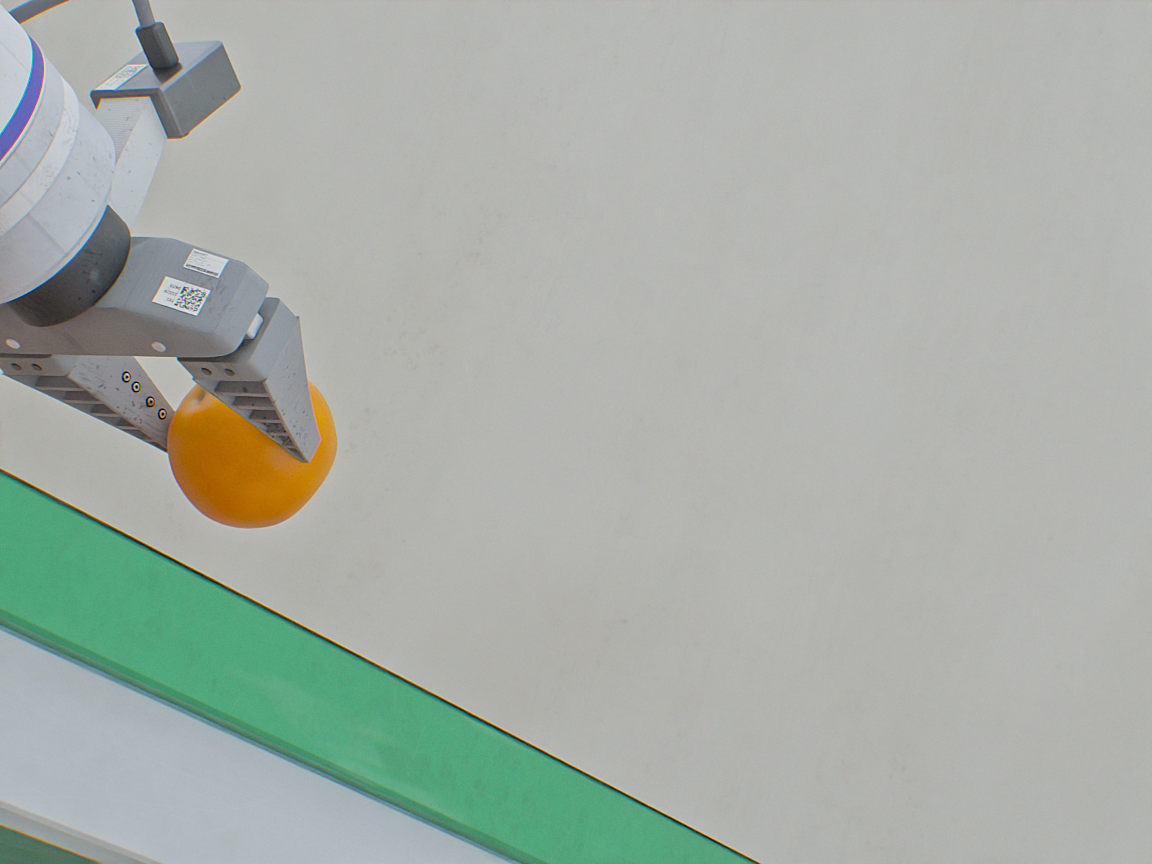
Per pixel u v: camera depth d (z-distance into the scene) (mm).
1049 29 2236
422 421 2368
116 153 1332
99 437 2500
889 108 2273
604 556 2262
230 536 2413
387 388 2391
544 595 2274
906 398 2194
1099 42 2215
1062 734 2067
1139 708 2049
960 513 2149
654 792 2185
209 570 2412
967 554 2137
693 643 2208
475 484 2329
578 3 2425
